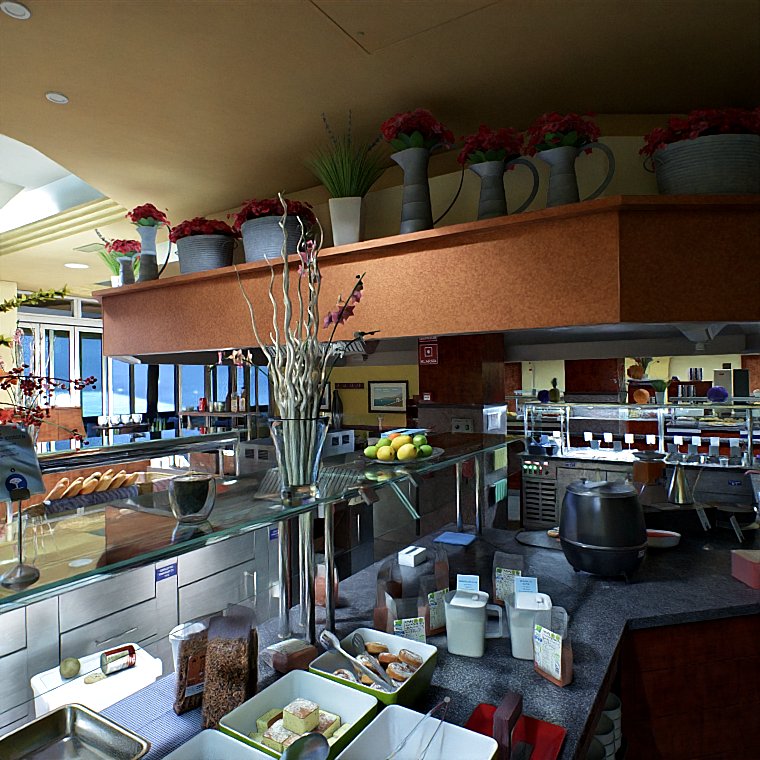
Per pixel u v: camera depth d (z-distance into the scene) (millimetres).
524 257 1954
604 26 1821
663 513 2759
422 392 5525
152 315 3130
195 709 1359
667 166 1841
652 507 2841
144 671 2170
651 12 1755
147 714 1341
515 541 2717
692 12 1758
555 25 1812
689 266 1793
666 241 1791
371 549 4374
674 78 2147
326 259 2442
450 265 2112
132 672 2143
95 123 2444
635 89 2225
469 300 2070
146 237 3253
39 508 2812
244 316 2725
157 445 3087
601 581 2169
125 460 2986
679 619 1874
